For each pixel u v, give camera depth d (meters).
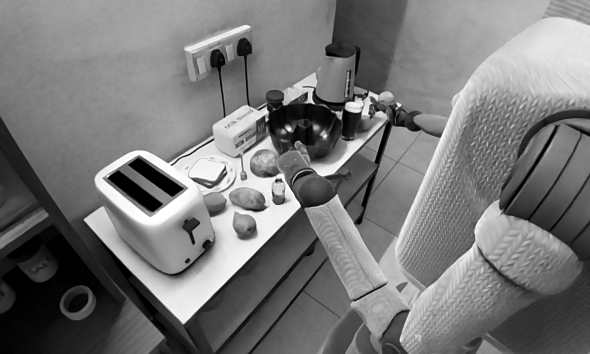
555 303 0.374
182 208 0.669
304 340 1.428
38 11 0.560
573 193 0.231
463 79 2.273
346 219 0.555
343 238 0.533
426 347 0.391
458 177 0.406
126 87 0.804
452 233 0.453
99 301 0.693
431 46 2.288
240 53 1.025
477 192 0.403
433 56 2.320
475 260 0.326
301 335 1.444
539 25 0.447
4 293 0.631
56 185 0.761
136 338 0.643
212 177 0.949
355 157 1.625
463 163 0.397
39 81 0.624
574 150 0.240
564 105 0.287
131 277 1.110
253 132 1.067
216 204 0.864
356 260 0.516
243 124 1.031
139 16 0.741
